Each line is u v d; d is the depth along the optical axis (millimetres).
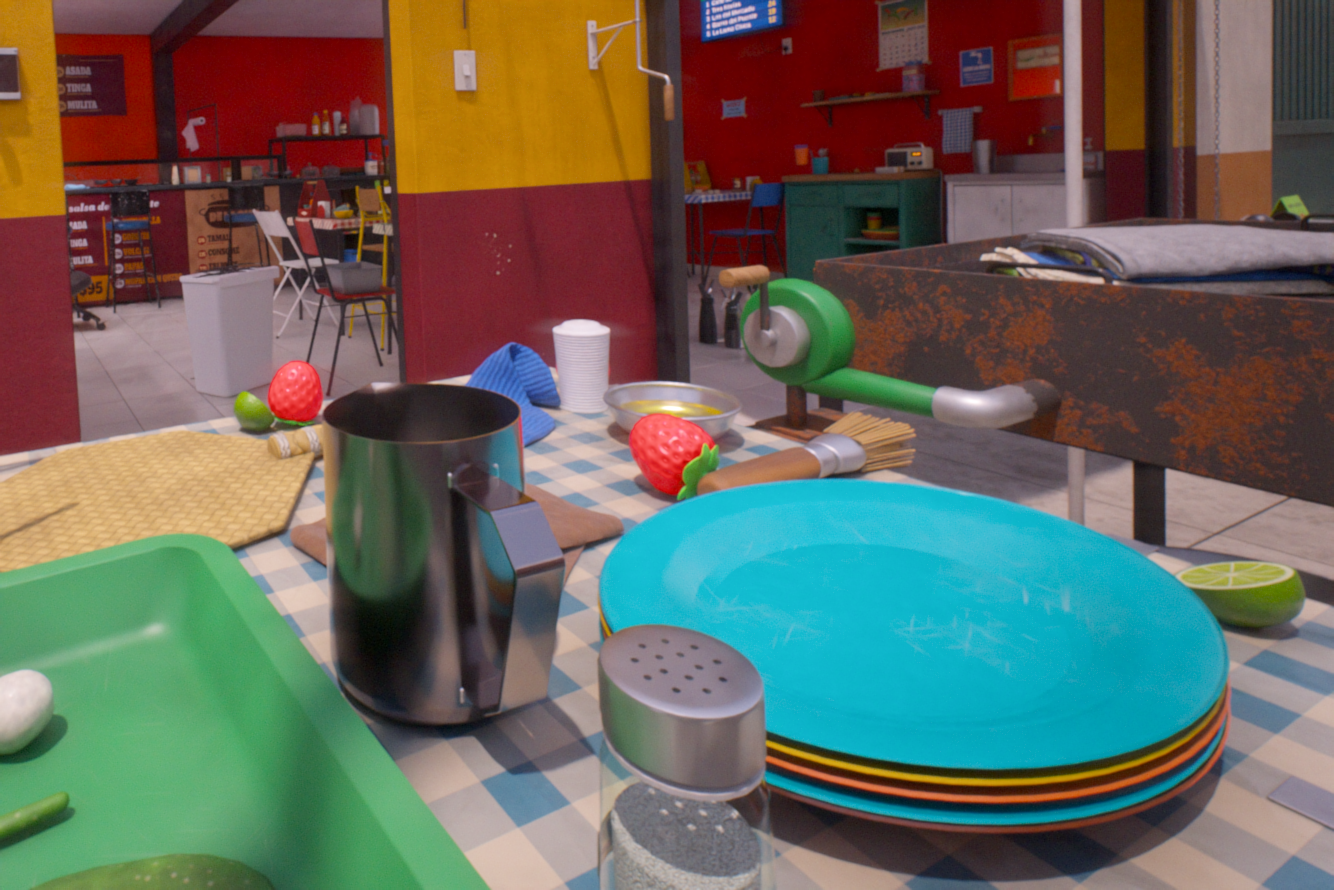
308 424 699
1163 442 728
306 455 594
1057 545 356
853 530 397
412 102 2197
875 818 233
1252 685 309
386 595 302
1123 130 3908
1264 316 665
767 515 405
